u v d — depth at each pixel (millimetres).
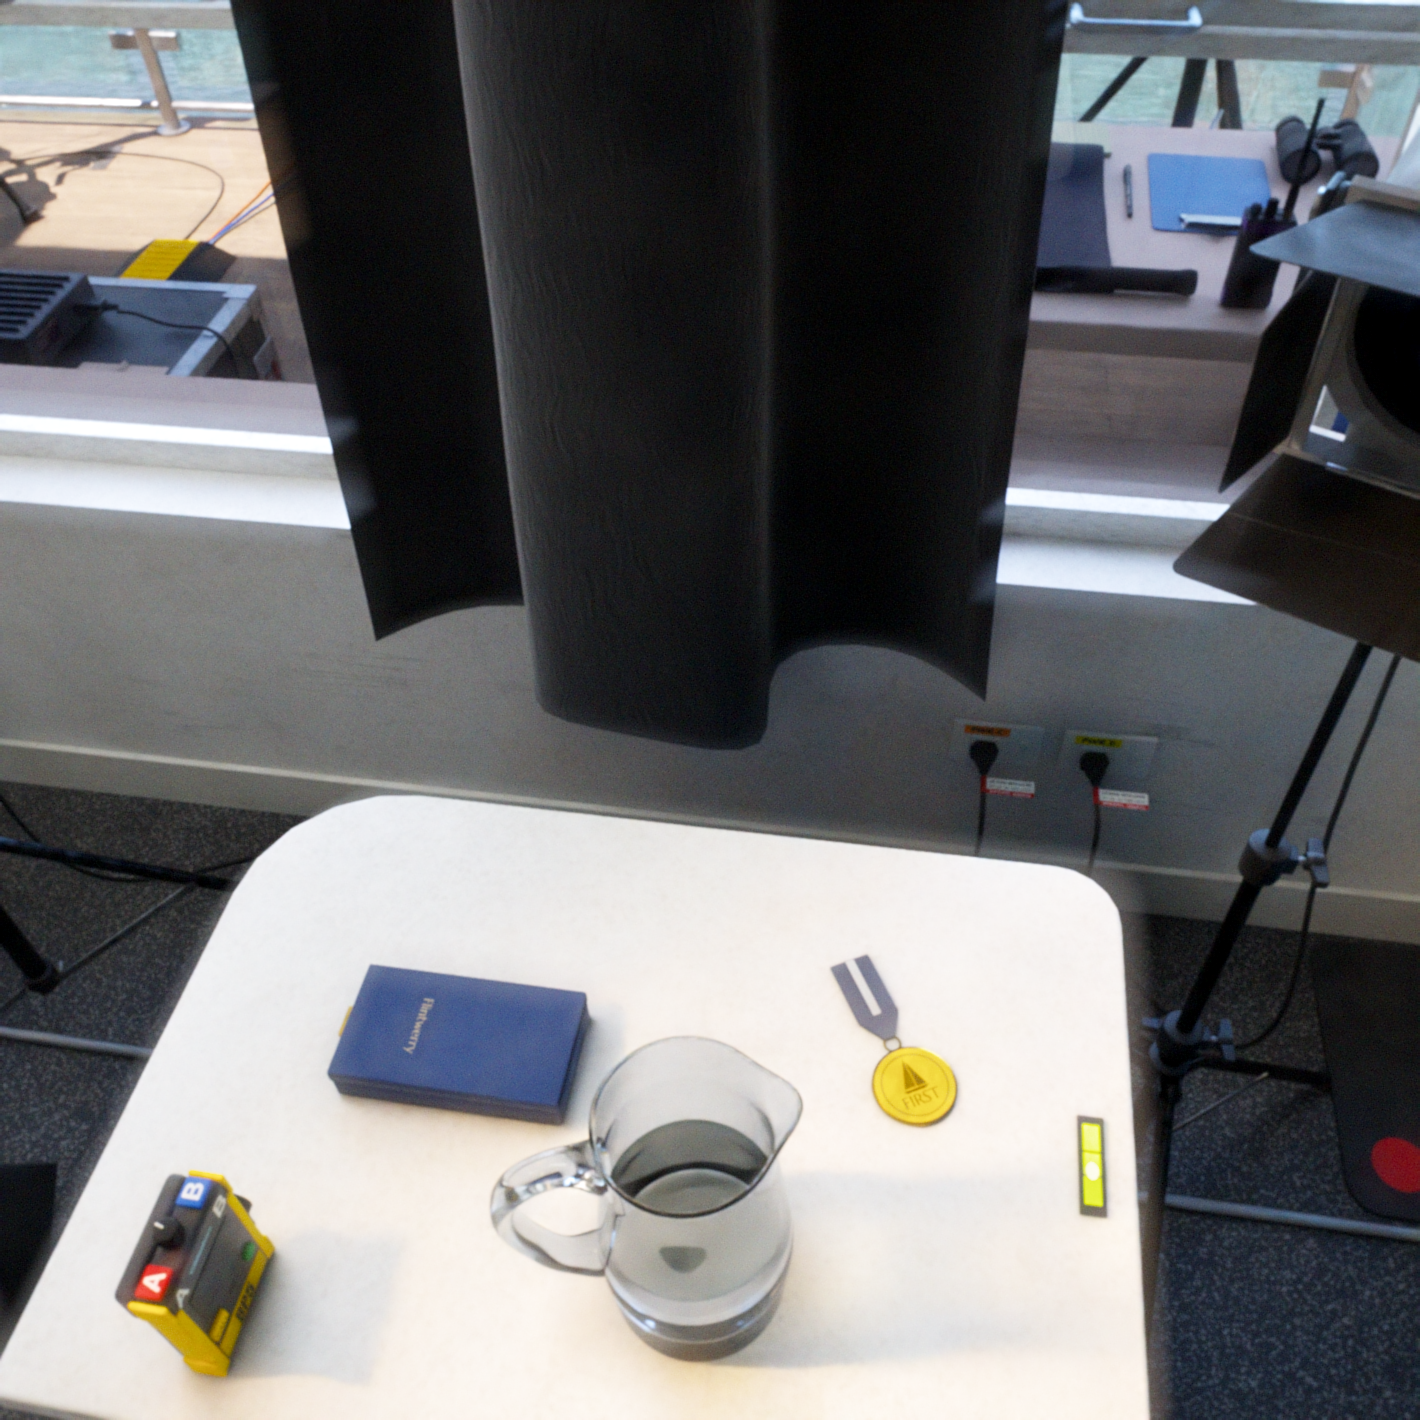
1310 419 768
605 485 1116
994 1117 889
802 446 1262
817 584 1383
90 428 1691
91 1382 788
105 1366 794
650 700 1301
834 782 1805
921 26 1004
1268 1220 1572
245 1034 951
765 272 1018
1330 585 752
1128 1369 776
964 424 1195
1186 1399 1448
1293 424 777
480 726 1843
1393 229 617
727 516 1128
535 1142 887
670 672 1263
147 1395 782
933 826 1840
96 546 1700
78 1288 827
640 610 1213
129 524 1660
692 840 1062
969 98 1018
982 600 1286
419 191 1166
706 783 1853
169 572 1714
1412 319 712
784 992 962
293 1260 836
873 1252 829
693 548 1149
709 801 1882
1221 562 774
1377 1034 1738
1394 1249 1551
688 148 903
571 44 855
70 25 1295
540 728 1824
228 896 1960
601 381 1040
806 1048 930
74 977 1871
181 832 2047
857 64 1031
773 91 1011
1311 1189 1605
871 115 1058
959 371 1168
